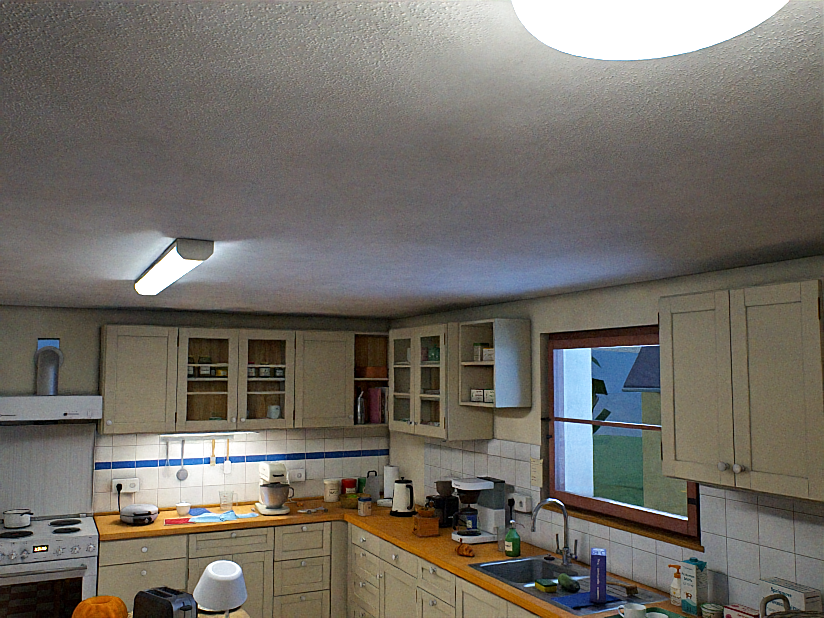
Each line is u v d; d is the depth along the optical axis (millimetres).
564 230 2198
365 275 3229
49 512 4729
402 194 1763
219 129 1297
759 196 1769
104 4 857
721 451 2586
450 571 3668
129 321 5053
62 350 4857
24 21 900
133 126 1283
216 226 2158
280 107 1188
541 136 1328
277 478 4941
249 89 1113
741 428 2515
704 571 2928
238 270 3086
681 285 3210
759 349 2472
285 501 4983
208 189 1722
